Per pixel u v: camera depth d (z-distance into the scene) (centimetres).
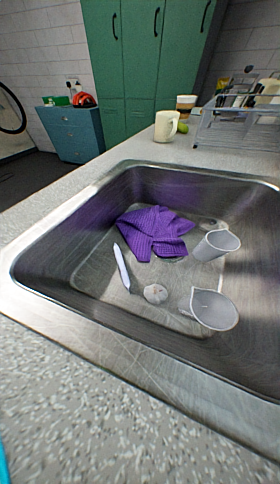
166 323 28.5
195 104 143.8
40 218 26.9
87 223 33.8
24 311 16.1
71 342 14.1
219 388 12.0
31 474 9.7
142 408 11.5
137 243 39.4
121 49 106.8
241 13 99.2
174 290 32.8
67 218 27.4
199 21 86.5
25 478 9.6
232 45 110.9
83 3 95.1
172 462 9.9
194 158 43.8
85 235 35.0
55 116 173.3
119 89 127.6
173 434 10.7
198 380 12.3
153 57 104.8
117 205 44.2
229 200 40.9
